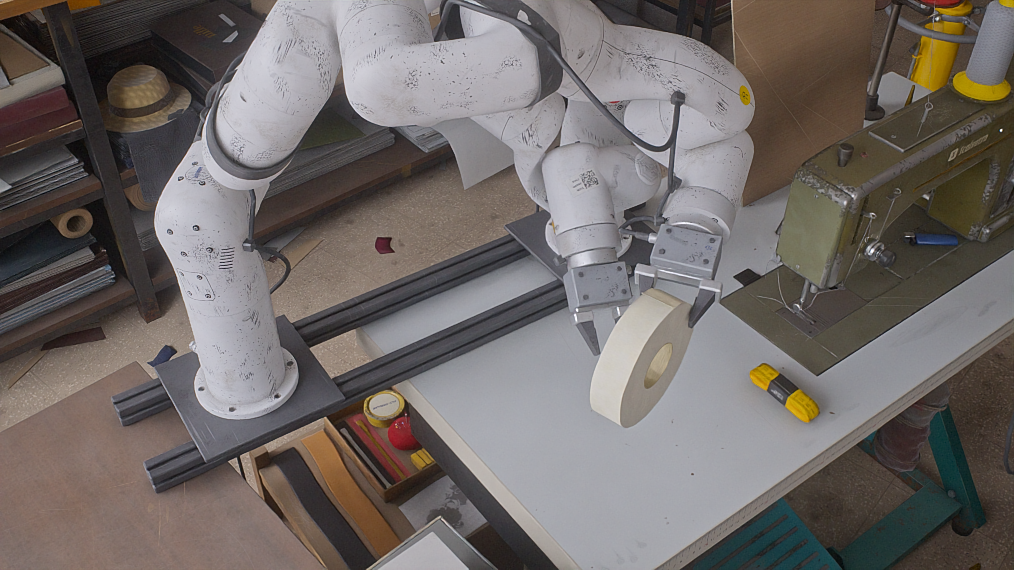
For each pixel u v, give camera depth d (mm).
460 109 888
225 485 1179
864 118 1779
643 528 1137
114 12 2421
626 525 1140
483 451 1219
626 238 1459
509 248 1460
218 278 1076
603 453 1217
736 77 1031
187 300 1115
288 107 930
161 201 1034
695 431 1243
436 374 1314
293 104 928
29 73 2004
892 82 1878
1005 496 2104
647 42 986
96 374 2356
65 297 2337
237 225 1043
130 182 2249
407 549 1038
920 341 1364
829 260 1259
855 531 2038
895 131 1278
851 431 1244
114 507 1155
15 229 2126
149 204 2504
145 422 1251
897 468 1625
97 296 2379
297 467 1549
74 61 2017
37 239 2339
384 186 2780
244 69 930
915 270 1474
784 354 1344
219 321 1119
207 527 1135
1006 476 2143
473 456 1221
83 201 2197
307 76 920
